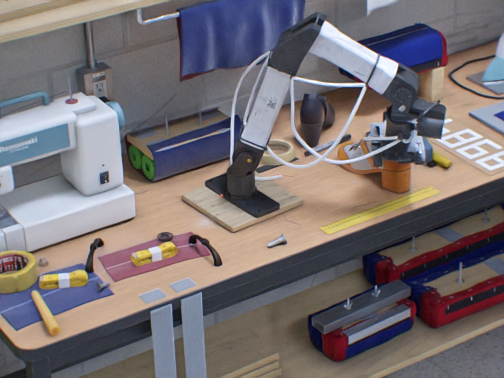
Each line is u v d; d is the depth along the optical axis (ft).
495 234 12.300
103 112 9.496
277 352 10.834
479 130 10.917
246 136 9.623
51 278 9.038
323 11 11.325
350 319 11.089
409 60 11.080
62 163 9.828
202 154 10.408
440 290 11.494
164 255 9.330
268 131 9.598
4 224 9.454
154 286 9.054
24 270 9.020
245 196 9.866
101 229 9.735
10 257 9.233
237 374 10.669
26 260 9.182
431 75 11.295
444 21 12.124
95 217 9.631
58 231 9.505
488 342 12.507
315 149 10.642
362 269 12.336
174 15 9.576
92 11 9.174
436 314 11.316
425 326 11.515
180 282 9.085
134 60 10.498
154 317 8.893
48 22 9.025
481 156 10.513
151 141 10.328
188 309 9.029
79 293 9.001
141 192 10.197
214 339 11.450
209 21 9.709
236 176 9.801
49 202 9.623
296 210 9.883
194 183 10.294
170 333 9.025
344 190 10.121
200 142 10.355
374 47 11.009
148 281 9.110
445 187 10.111
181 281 9.095
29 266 9.062
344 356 11.018
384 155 9.620
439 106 9.337
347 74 11.159
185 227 9.721
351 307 11.154
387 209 9.832
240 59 9.964
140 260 9.292
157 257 9.303
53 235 9.495
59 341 8.548
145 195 10.155
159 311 8.892
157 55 10.596
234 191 9.868
